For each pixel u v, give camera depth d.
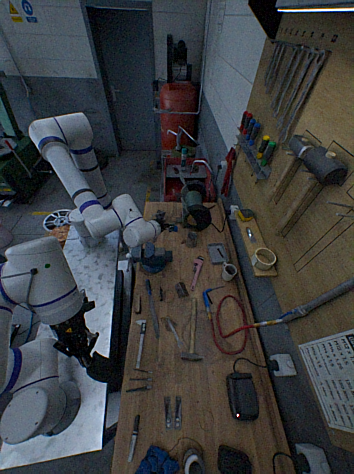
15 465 0.769
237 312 1.080
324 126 0.546
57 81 2.957
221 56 1.711
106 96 3.160
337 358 0.502
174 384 0.861
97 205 0.816
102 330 1.103
